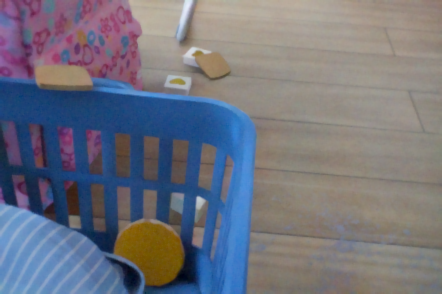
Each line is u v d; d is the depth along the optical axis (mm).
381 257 833
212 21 1407
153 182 718
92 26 862
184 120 672
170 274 752
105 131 689
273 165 984
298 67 1254
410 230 880
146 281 757
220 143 673
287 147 1026
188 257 765
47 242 529
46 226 541
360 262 824
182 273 780
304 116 1107
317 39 1364
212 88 1167
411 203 929
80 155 709
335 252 836
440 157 1029
